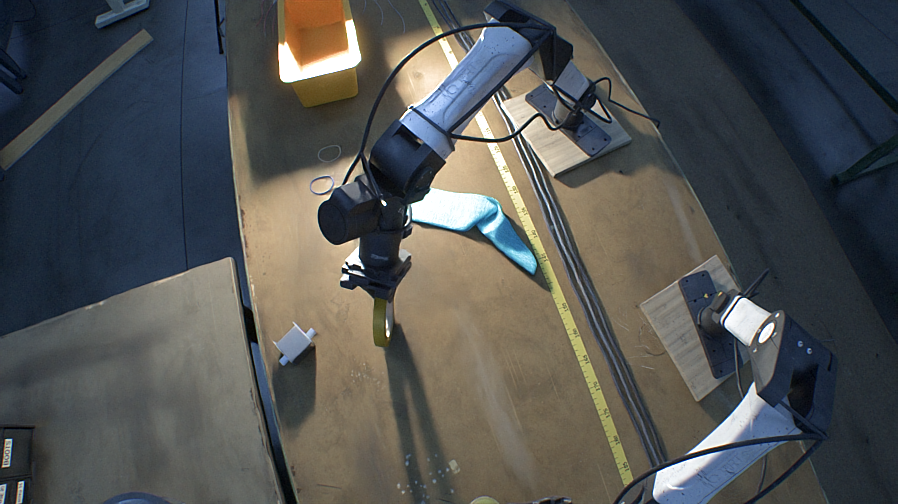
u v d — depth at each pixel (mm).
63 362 794
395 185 607
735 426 418
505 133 971
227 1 1192
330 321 826
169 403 769
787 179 1935
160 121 2137
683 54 2238
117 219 1925
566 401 765
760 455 396
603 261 859
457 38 1077
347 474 726
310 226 898
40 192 2012
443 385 781
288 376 790
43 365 791
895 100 1947
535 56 566
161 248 1860
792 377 413
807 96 2161
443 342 809
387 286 643
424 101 568
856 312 1667
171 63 2305
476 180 929
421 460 734
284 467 1528
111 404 764
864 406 1509
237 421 759
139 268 1827
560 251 862
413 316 827
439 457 736
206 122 2114
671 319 798
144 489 705
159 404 767
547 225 883
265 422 781
